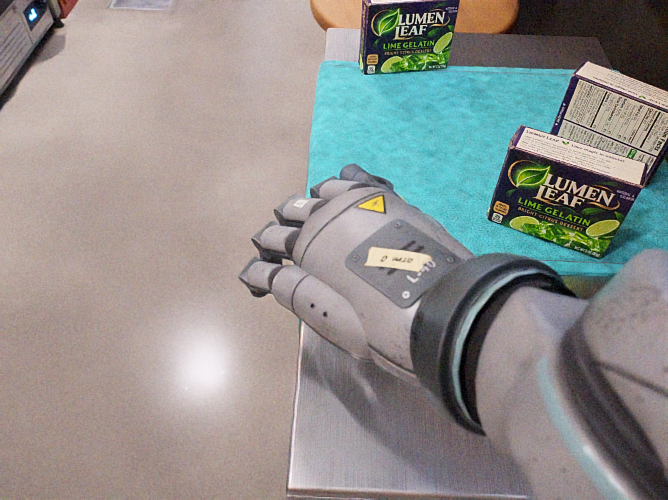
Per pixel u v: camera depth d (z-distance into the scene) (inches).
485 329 7.05
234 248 54.82
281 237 11.00
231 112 68.86
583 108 17.57
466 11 32.56
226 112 68.85
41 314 49.53
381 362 8.84
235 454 41.87
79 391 44.90
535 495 5.36
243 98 70.77
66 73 73.67
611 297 5.42
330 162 18.58
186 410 44.03
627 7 47.88
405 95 21.25
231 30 81.46
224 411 44.03
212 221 57.08
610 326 5.18
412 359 7.99
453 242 9.44
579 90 17.33
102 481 40.45
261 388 45.34
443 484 12.22
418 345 7.62
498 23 31.61
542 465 5.34
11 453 41.63
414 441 12.82
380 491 12.12
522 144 15.01
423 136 19.69
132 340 47.99
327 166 18.45
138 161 62.77
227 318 49.59
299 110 69.36
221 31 81.23
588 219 15.35
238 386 45.42
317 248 9.96
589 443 5.01
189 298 50.90
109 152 63.67
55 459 41.41
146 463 41.33
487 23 31.61
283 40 79.92
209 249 54.68
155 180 60.83
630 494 4.72
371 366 14.04
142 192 59.61
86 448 41.97
